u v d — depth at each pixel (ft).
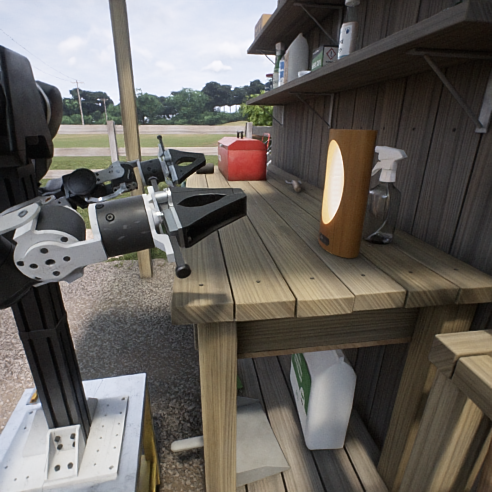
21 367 5.029
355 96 3.559
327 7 3.742
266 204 3.634
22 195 1.534
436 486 1.478
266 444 3.099
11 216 0.913
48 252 0.870
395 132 2.872
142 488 2.926
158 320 6.318
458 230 2.218
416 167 2.618
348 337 2.248
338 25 3.831
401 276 1.915
